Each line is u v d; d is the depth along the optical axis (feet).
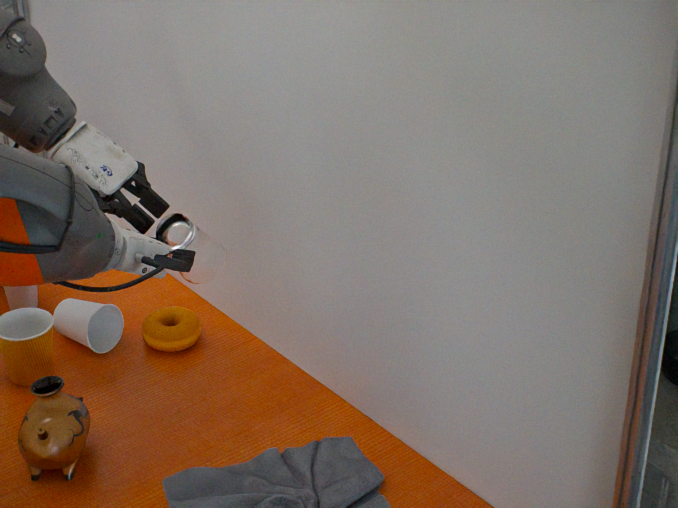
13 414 5.986
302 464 5.574
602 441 4.699
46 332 6.084
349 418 5.941
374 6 4.916
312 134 5.542
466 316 5.101
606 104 4.140
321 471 5.555
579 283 4.519
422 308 5.321
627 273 4.316
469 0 4.487
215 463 5.656
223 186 6.314
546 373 4.825
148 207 5.996
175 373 6.273
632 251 4.264
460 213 4.917
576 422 4.780
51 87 5.755
